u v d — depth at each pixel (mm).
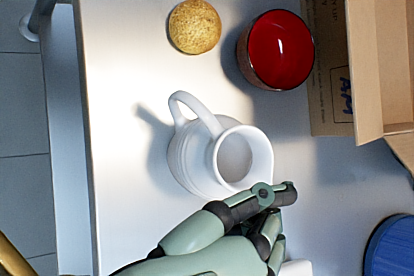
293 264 648
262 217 253
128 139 570
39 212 1330
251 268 216
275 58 656
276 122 673
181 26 572
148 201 582
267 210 263
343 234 730
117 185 564
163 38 592
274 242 242
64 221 1145
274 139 672
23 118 1312
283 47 655
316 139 707
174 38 582
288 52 654
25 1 1318
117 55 564
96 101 552
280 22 632
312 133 698
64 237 1145
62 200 1143
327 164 717
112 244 561
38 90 1330
